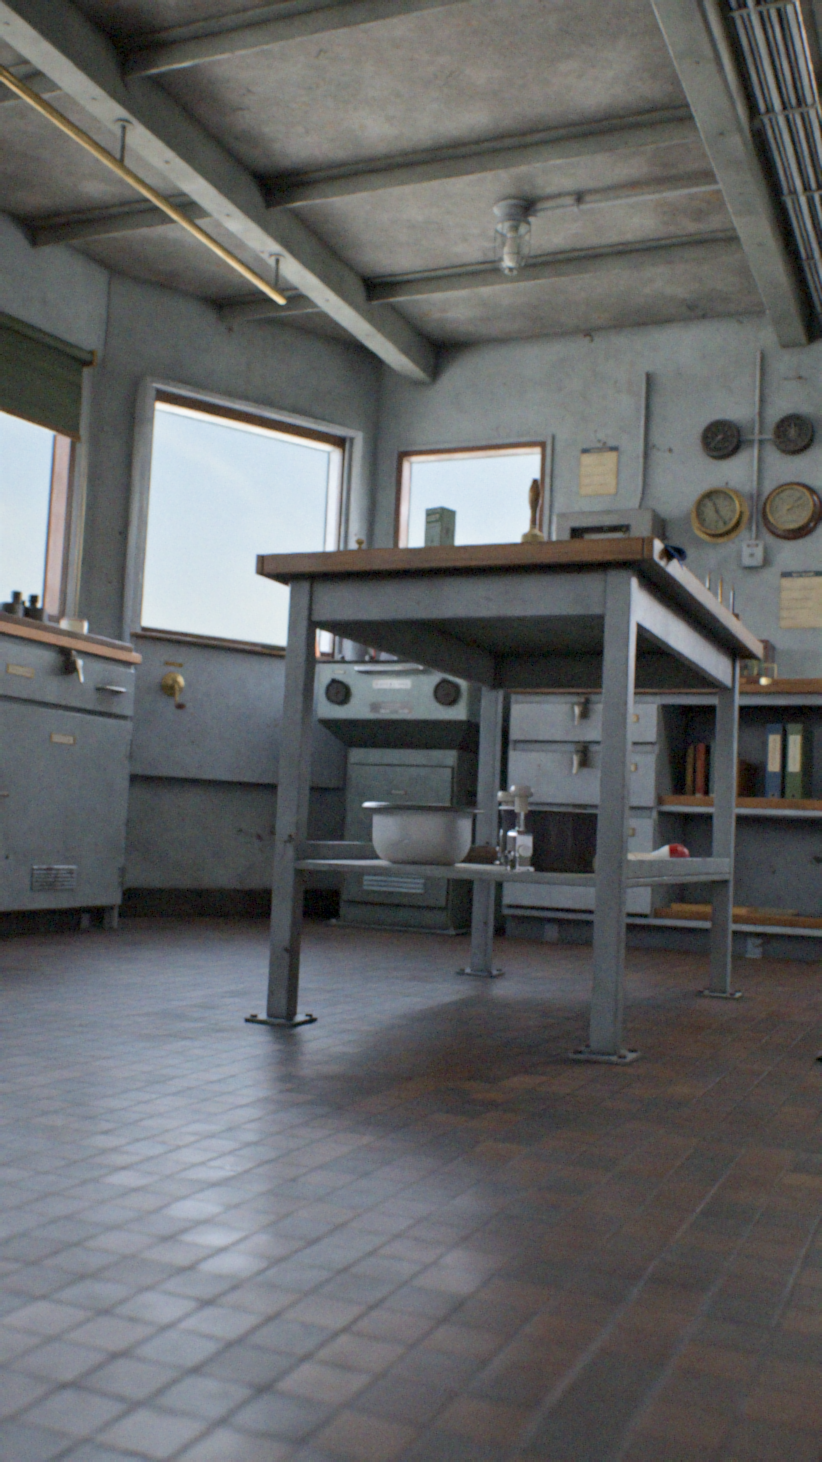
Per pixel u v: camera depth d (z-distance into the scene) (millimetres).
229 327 5107
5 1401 796
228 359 5100
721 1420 816
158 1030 2229
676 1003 2947
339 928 4697
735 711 3161
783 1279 1089
